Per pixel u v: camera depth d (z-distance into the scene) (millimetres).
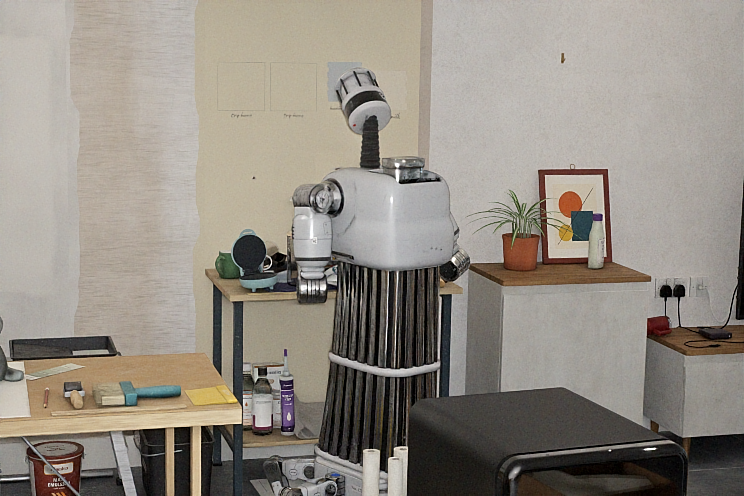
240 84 5223
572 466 3069
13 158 5039
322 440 4549
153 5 5093
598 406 3488
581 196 5639
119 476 5085
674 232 5820
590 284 5311
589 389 5358
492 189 5570
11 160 5038
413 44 5383
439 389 5081
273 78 5254
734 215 5885
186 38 5143
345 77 4449
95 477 5170
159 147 5176
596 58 5608
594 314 5316
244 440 4940
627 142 5700
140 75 5118
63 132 5073
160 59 5129
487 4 5449
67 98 5059
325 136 5342
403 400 4309
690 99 5749
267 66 5241
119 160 5143
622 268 5516
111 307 5216
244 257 4897
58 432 3085
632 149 5711
